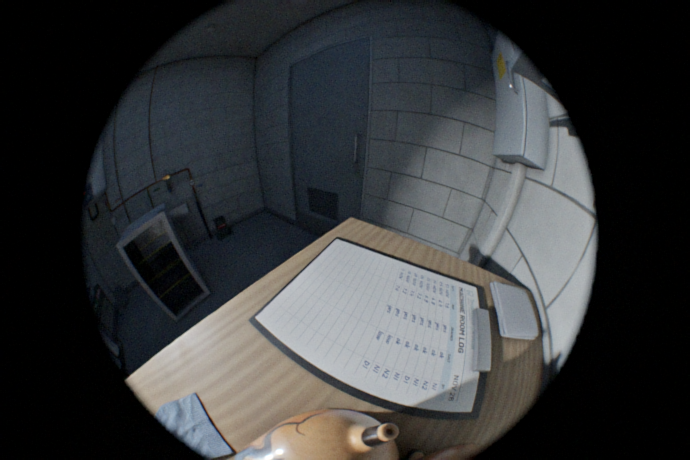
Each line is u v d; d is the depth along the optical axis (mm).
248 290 197
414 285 211
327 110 1039
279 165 1736
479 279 211
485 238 558
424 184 903
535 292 132
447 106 556
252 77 1204
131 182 508
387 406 79
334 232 339
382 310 179
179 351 85
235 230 1935
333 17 389
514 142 198
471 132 548
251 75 1171
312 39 637
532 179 197
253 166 1997
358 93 829
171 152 893
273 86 1173
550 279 90
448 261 259
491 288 184
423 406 70
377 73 662
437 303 180
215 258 1416
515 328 94
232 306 169
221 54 584
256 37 549
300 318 167
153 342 387
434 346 128
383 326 159
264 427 51
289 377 107
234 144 1593
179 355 80
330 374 112
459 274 228
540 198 162
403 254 280
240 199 2025
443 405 63
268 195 2225
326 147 1235
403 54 476
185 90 596
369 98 810
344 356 130
